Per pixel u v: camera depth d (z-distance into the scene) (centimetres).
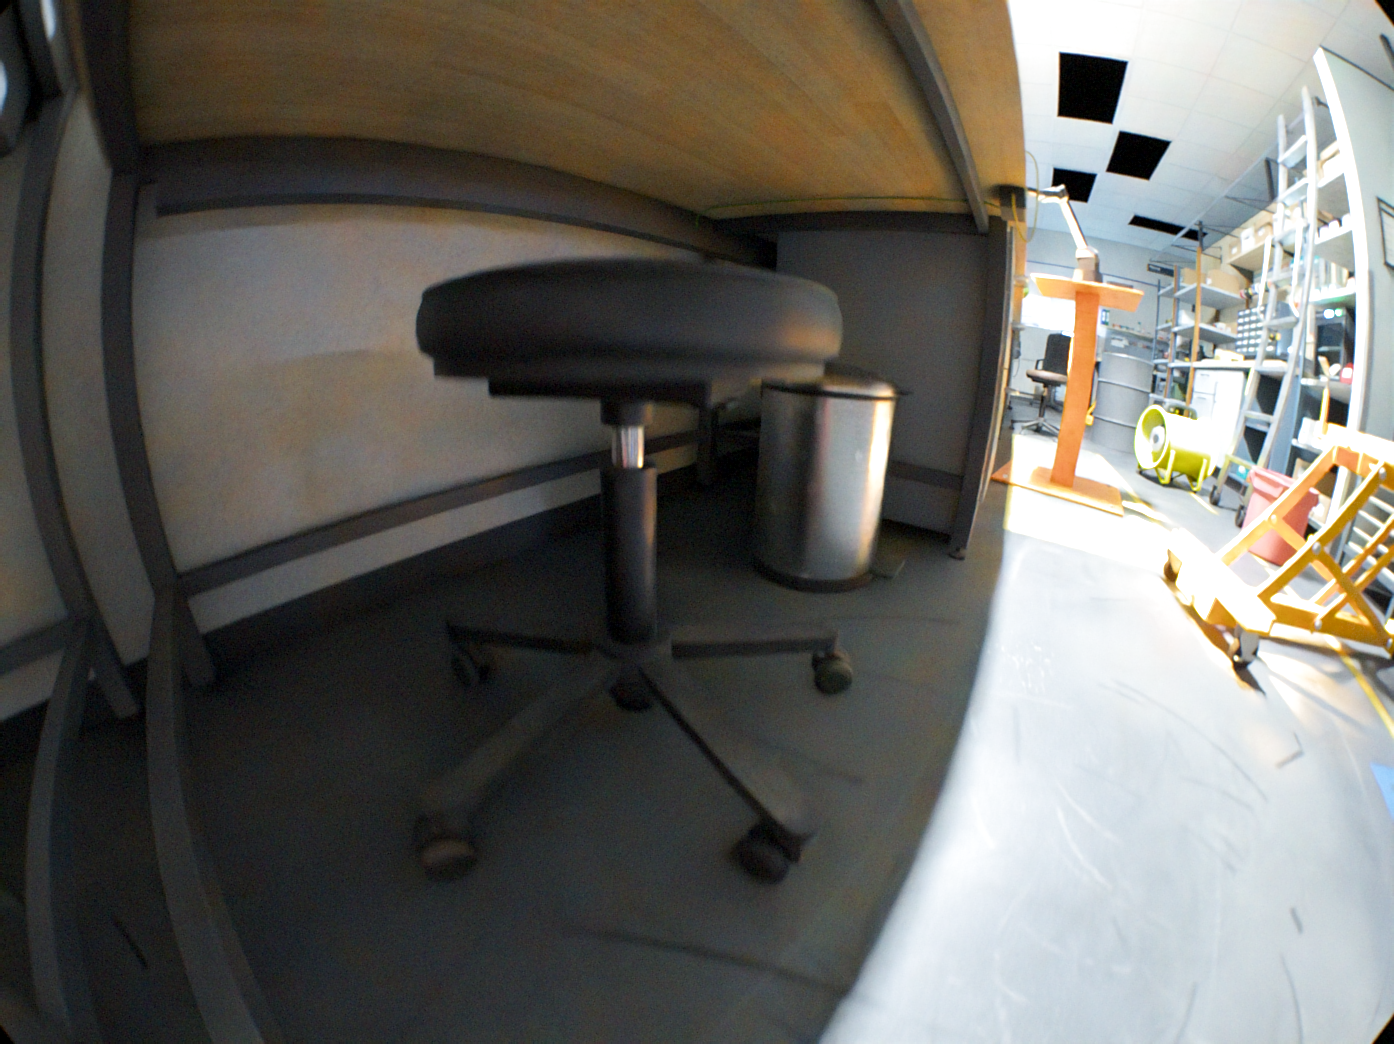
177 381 38.4
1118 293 119.2
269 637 55.9
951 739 49.9
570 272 22.1
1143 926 21.2
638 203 88.5
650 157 66.9
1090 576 89.7
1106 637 66.9
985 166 52.2
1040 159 342.0
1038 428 296.3
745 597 82.5
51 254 16.2
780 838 32.6
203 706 42.1
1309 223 64.1
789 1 25.1
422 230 61.7
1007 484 161.6
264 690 48.5
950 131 38.9
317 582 62.3
